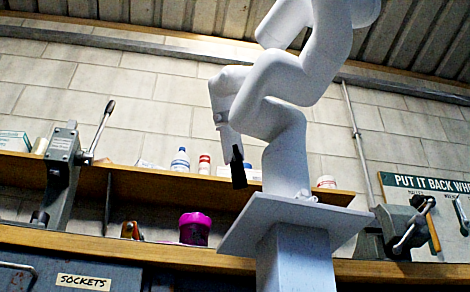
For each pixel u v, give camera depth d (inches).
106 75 83.86
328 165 79.16
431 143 89.58
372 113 92.22
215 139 78.00
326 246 25.84
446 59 105.50
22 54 83.43
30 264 30.11
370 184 76.14
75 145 46.65
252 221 25.90
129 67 86.74
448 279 35.86
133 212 64.76
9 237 30.66
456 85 108.23
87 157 47.16
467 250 70.72
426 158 86.18
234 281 33.78
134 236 35.40
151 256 32.21
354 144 84.59
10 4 92.24
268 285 24.66
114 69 85.50
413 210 38.48
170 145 75.00
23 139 62.93
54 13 94.73
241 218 25.60
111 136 73.72
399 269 35.59
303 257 24.76
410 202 75.76
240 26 98.59
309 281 23.81
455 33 100.30
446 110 99.16
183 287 32.61
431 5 93.47
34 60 82.87
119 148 72.32
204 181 60.60
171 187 61.99
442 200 77.67
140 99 81.35
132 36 94.03
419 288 36.36
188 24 99.33
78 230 60.68
